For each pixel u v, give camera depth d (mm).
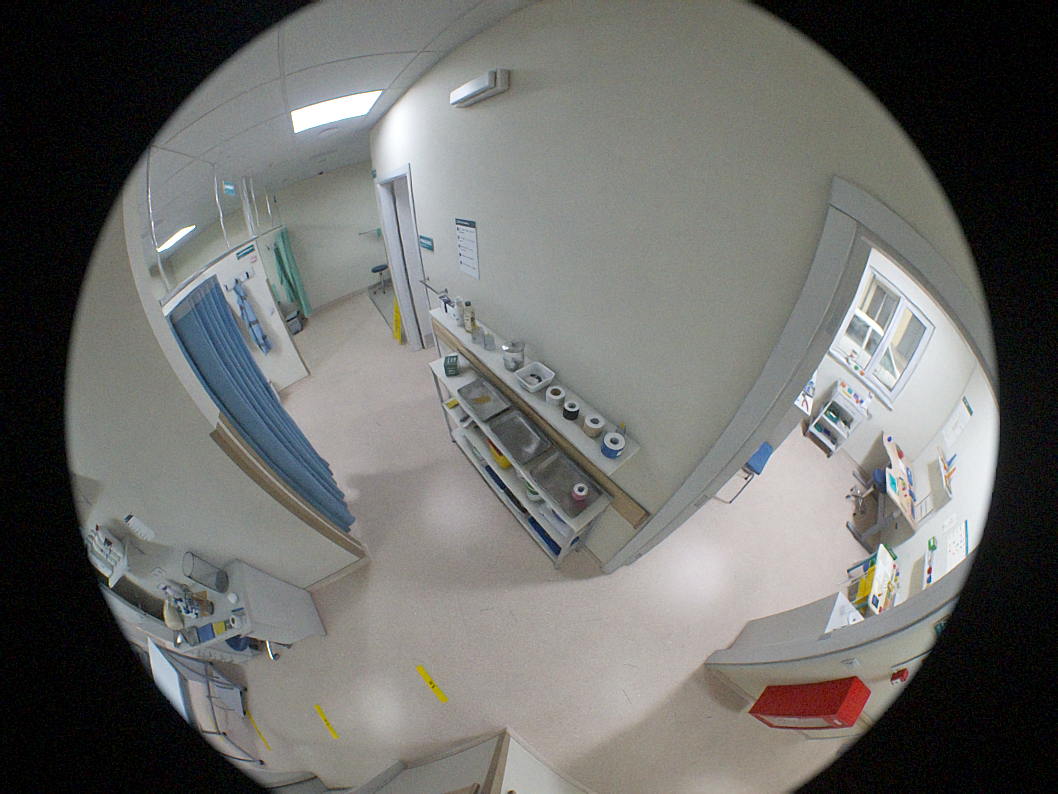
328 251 4024
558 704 1075
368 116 1130
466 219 1124
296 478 1197
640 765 643
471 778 407
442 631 1401
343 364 3281
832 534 1602
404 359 3319
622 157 481
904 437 1299
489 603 1562
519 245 948
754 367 507
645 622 1440
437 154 1015
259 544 952
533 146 637
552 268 882
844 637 342
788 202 273
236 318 1934
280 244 2934
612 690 1122
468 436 1892
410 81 733
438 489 2143
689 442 758
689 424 733
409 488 2133
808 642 533
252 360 1076
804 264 314
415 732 838
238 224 2363
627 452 924
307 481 1273
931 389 812
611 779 584
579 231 715
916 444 1110
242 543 862
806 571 1439
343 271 4488
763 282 406
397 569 1669
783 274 362
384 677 1101
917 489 908
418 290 2912
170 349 376
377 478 2175
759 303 435
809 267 308
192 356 540
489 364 1238
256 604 783
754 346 487
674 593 1560
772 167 253
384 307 4409
